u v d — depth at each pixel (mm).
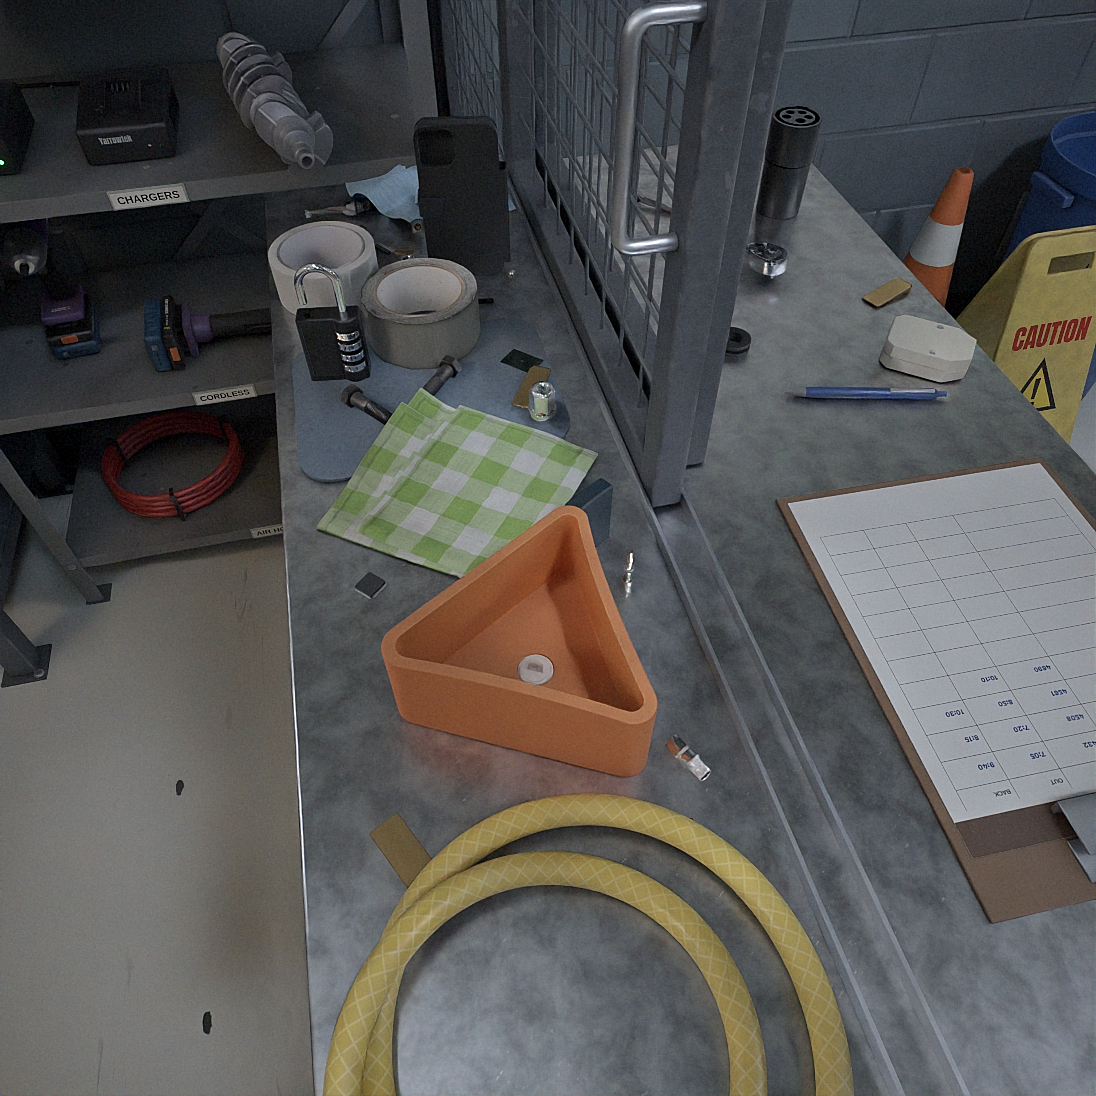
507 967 447
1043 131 2040
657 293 838
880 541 629
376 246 887
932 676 556
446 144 769
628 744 480
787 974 445
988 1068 418
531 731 501
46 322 1499
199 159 1264
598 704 468
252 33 1493
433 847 487
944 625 581
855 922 461
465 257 841
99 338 1568
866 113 1893
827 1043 410
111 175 1233
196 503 1784
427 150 771
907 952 452
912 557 620
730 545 631
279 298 832
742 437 706
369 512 647
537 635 568
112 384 1503
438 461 677
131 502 1752
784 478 676
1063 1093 411
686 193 463
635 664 485
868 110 1888
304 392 737
